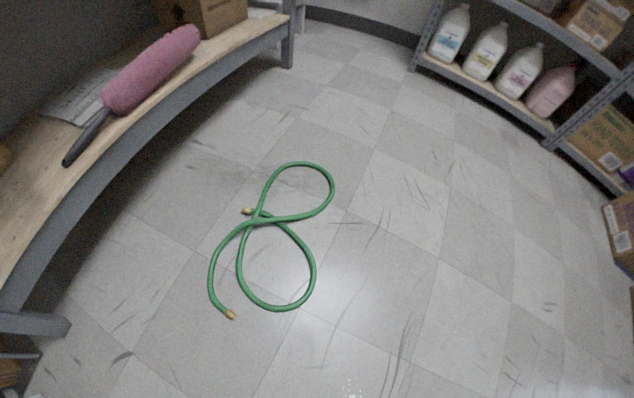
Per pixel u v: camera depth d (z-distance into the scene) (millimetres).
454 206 629
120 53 551
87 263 537
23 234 299
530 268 560
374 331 495
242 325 496
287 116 746
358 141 709
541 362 452
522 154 771
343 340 488
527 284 540
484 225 609
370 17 1039
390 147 707
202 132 712
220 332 489
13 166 365
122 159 444
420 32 978
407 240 580
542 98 686
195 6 449
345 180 644
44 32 378
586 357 446
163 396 433
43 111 427
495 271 553
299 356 475
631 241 509
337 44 1029
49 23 373
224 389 446
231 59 569
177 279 529
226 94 800
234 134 707
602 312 501
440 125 781
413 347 481
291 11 635
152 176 642
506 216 628
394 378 457
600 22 321
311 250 563
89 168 377
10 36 308
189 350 472
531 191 686
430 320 504
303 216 576
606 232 643
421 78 933
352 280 538
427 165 686
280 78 850
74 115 401
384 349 481
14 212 316
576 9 354
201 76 514
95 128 363
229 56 554
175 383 445
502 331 490
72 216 387
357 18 1077
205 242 565
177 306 506
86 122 398
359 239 577
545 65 711
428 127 768
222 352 474
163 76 426
